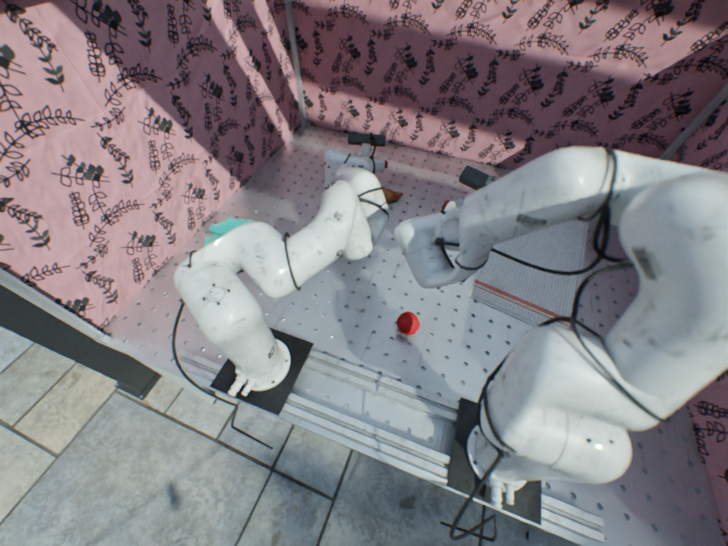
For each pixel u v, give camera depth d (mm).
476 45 1020
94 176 677
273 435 1307
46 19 532
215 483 1200
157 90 754
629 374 304
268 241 520
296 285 516
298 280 522
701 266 230
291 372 709
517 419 357
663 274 253
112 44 636
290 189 1180
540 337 344
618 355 313
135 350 775
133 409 1349
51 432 1285
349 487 1207
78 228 677
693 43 852
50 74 558
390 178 1244
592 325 864
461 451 624
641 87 959
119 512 1137
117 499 1159
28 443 1259
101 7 601
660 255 249
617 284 956
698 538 589
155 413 1343
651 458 669
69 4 555
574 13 886
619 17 862
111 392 1390
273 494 1185
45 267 639
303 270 518
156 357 766
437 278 534
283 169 1255
